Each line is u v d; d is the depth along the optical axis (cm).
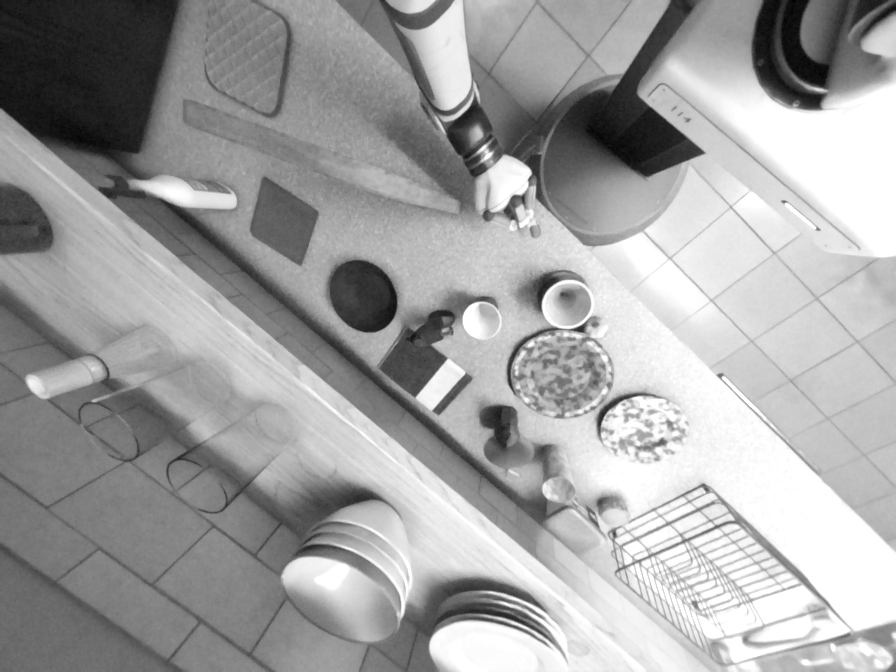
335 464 40.1
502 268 65.4
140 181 56.5
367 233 68.8
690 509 76.4
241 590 39.5
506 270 65.4
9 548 30.7
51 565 31.6
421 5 18.6
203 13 60.2
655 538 81.6
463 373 74.9
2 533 31.0
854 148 27.6
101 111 61.8
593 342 65.0
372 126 61.0
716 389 65.0
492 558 40.1
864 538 69.7
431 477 39.9
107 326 39.9
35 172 33.7
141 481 40.2
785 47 26.3
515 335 70.0
